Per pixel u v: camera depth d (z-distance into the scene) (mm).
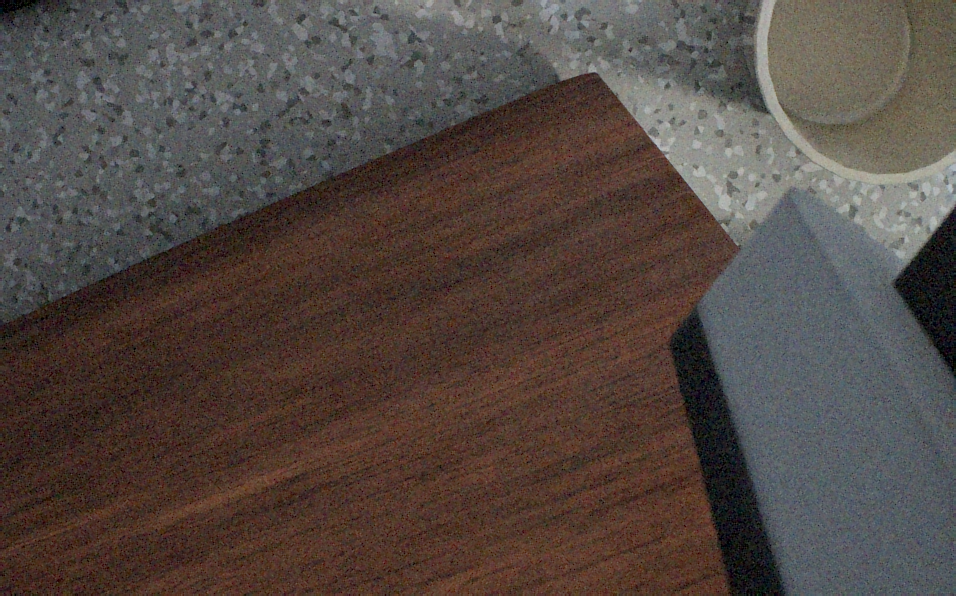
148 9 344
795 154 349
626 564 68
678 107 347
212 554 97
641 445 83
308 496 101
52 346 263
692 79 345
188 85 349
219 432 133
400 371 126
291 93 349
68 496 134
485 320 132
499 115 324
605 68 345
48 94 351
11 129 353
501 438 96
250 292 216
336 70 347
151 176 355
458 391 112
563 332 116
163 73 349
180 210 357
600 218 155
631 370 98
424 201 232
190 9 344
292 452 115
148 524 112
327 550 88
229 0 343
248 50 347
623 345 105
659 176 165
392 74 347
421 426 107
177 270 296
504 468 90
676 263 122
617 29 343
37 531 125
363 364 135
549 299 129
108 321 262
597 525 75
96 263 362
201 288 248
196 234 359
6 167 356
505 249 161
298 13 344
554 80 346
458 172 251
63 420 177
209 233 350
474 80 347
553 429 93
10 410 206
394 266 182
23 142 354
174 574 96
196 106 350
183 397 157
